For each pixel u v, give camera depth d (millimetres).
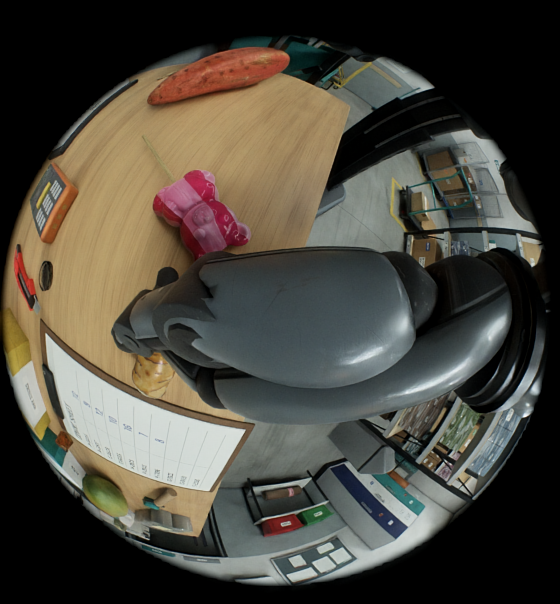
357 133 418
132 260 113
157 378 106
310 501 1285
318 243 1158
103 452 100
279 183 145
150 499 131
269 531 648
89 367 100
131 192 97
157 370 105
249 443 1260
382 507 768
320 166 155
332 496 1309
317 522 874
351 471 1585
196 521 194
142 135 71
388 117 242
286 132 132
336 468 1655
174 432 143
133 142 75
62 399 73
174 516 154
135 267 115
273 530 648
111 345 114
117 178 84
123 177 87
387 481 1260
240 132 117
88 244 88
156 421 134
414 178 1549
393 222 1418
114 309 112
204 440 156
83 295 95
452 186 1382
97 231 90
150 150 89
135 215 105
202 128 102
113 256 104
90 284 97
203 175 102
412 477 1383
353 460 1152
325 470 1696
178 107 76
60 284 76
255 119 117
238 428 170
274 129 127
